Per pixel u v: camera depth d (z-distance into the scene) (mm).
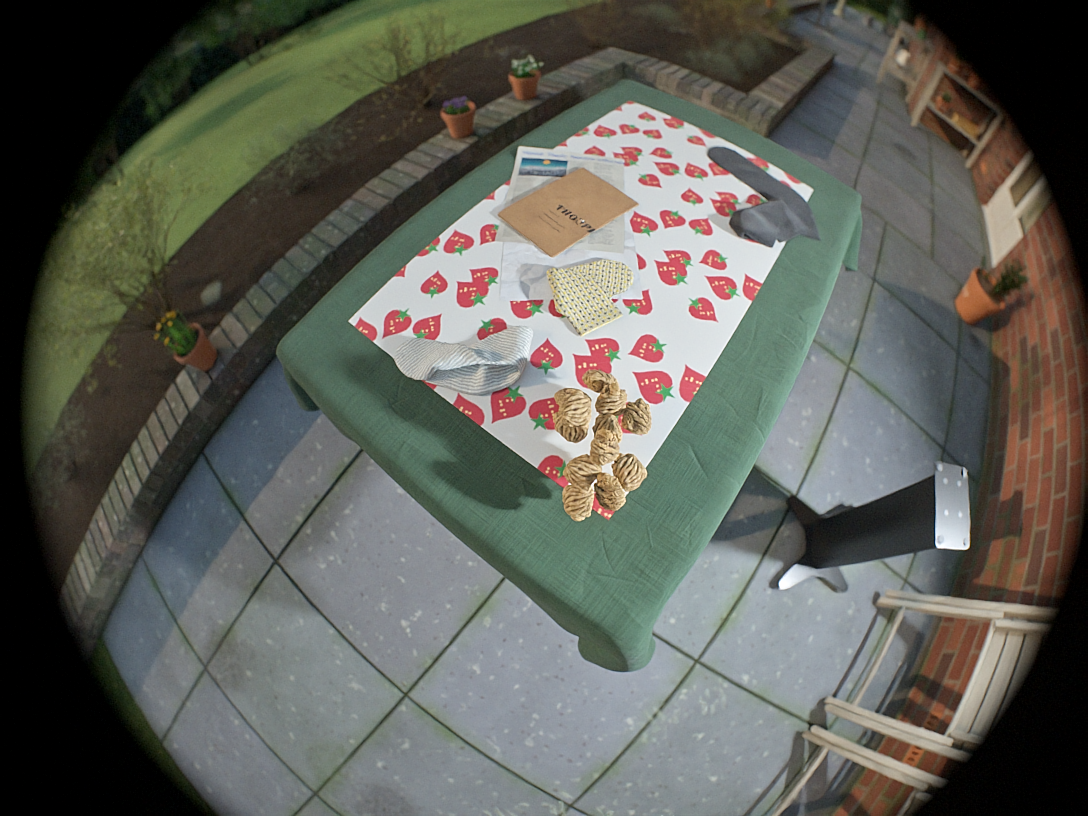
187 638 1025
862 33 4009
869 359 1445
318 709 987
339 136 2058
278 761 886
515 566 507
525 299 652
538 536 520
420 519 1238
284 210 1800
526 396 592
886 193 1904
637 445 566
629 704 1029
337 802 849
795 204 755
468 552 1204
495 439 570
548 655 1090
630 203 730
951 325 1532
